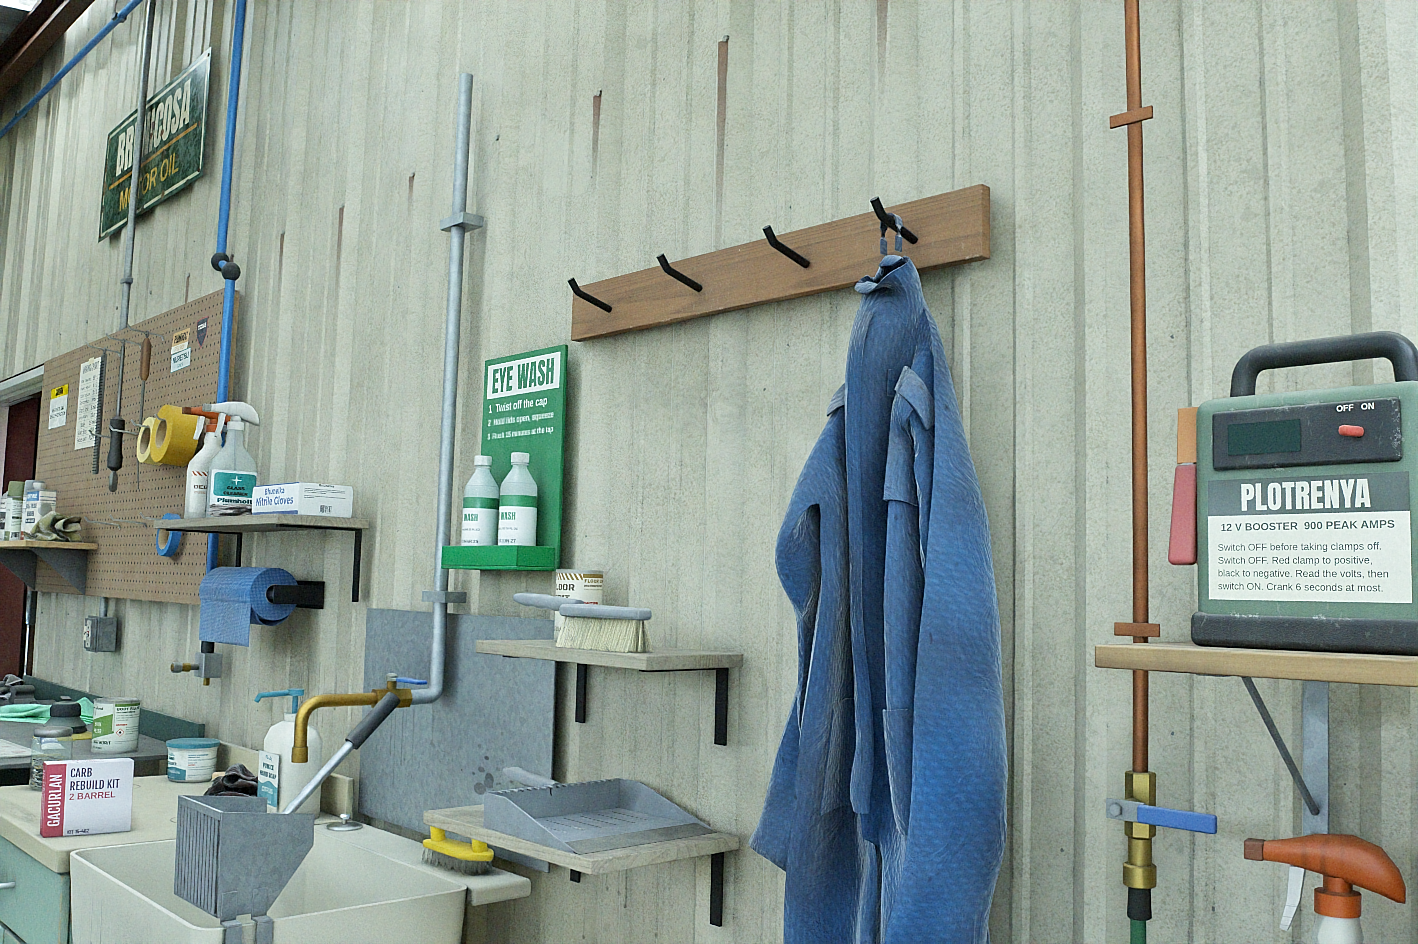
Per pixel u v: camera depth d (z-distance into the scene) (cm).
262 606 258.0
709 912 172.2
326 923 174.0
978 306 150.8
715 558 177.2
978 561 137.3
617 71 206.6
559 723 204.3
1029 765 140.2
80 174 432.2
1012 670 143.0
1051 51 146.1
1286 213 123.8
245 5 320.9
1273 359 103.9
